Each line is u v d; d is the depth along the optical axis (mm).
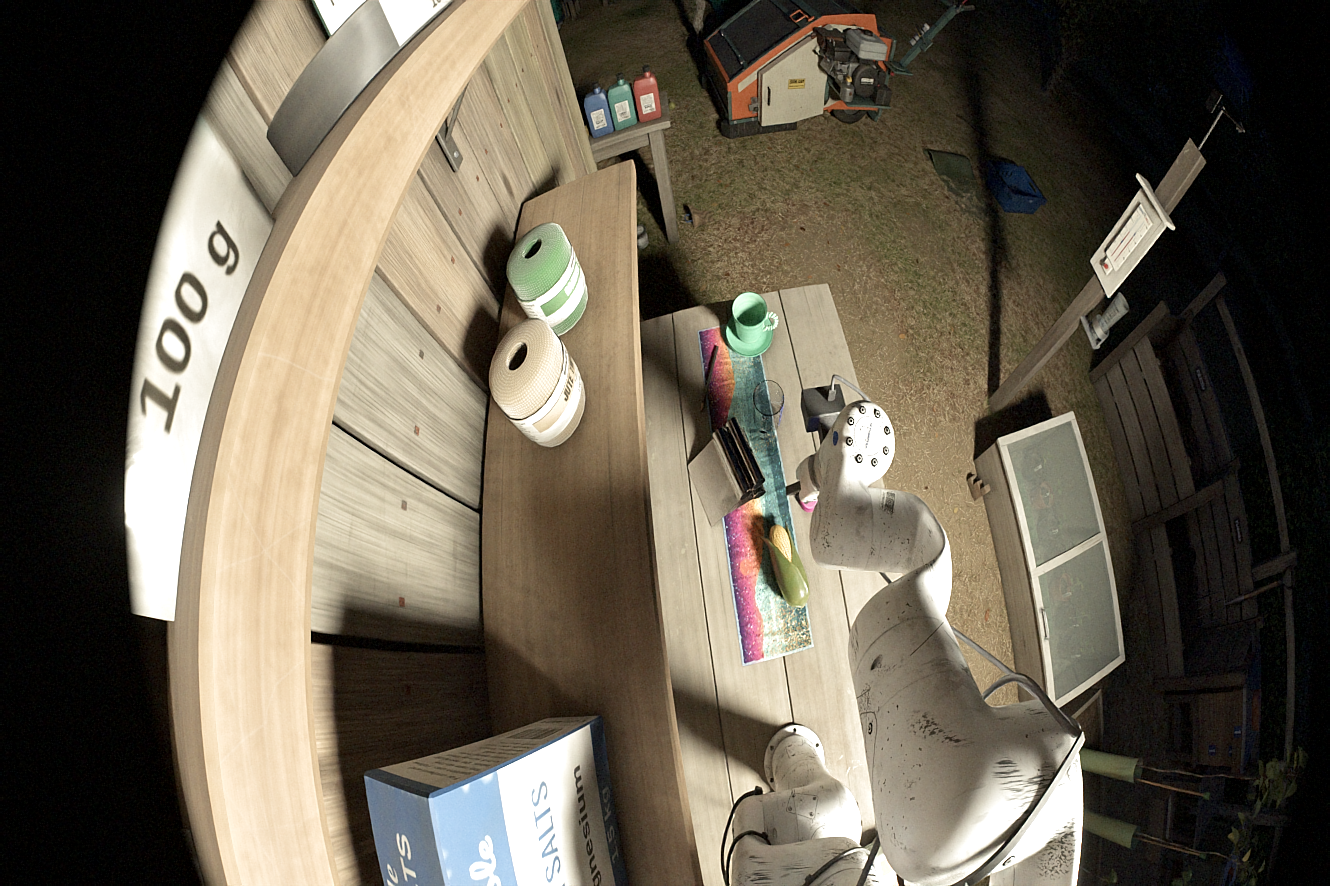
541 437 310
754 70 1934
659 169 1647
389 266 196
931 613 221
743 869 287
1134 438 1485
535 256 297
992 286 2015
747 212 2146
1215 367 1713
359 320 167
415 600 218
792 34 1736
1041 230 2204
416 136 54
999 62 3388
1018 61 3603
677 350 873
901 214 2156
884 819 152
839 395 536
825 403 532
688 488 789
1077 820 110
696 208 2096
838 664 693
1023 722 147
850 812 369
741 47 2021
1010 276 2035
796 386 840
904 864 132
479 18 68
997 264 2063
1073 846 106
